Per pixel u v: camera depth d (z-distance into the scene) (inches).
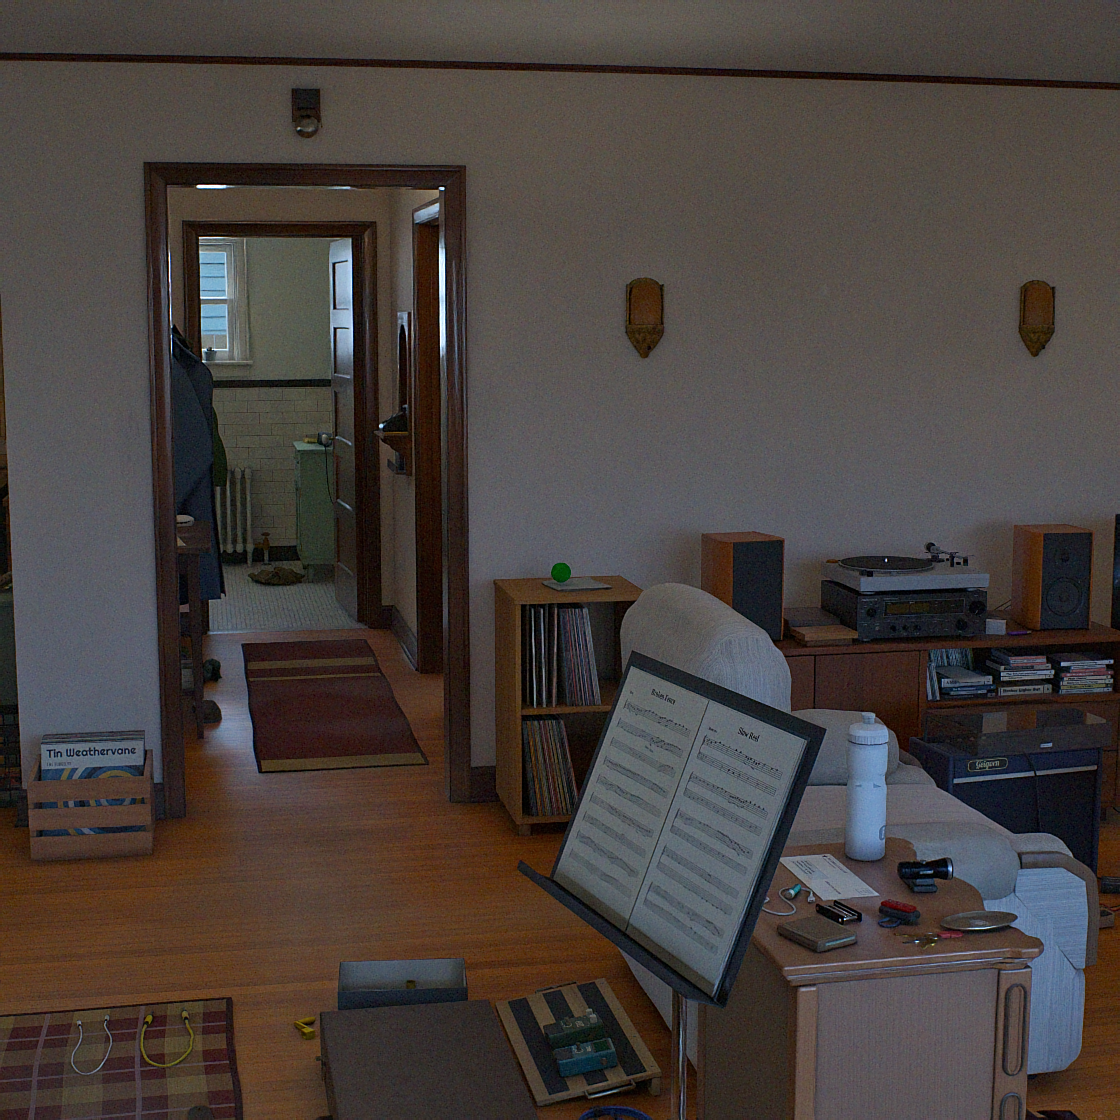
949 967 110.37
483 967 175.29
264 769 249.93
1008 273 239.99
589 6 180.39
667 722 86.90
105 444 219.02
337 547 390.81
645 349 229.89
